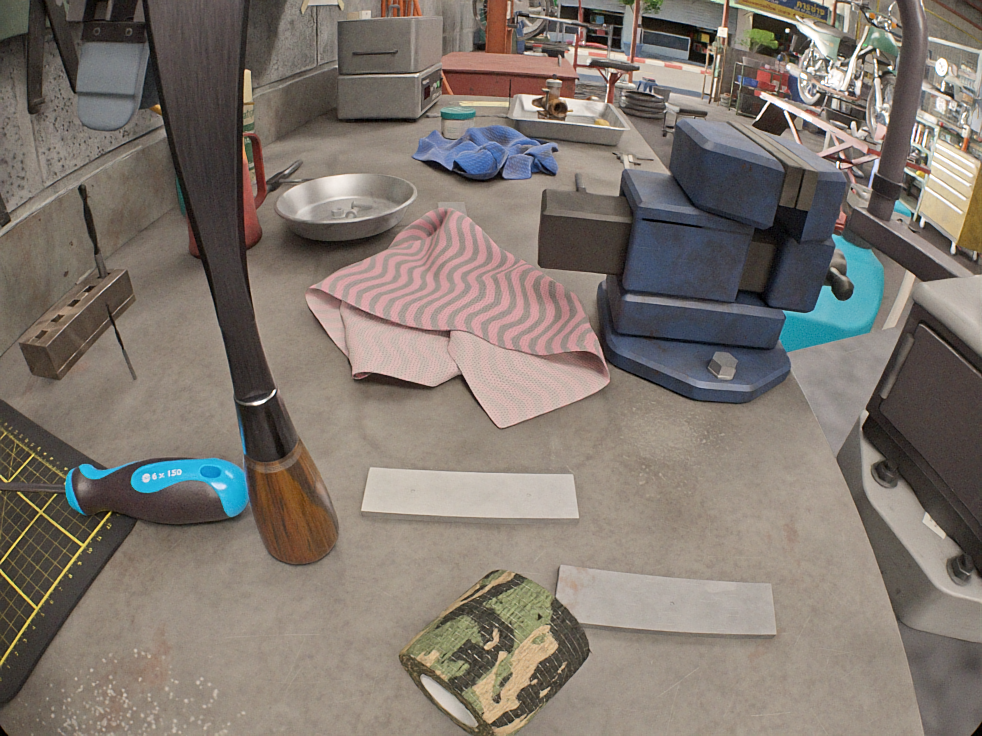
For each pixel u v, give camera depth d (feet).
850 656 0.626
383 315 1.284
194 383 1.119
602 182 2.379
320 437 1.015
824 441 1.046
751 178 0.945
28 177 1.164
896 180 1.138
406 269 1.460
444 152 2.635
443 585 0.774
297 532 0.717
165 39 0.367
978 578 0.721
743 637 0.683
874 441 1.071
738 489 0.941
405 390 1.143
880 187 1.175
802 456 1.009
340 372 1.181
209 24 0.381
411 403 1.111
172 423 1.009
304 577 0.762
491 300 1.329
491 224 1.888
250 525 0.830
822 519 0.869
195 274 1.542
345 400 1.107
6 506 0.733
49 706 0.465
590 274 1.606
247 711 0.564
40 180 1.234
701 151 0.978
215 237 0.499
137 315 1.341
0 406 0.958
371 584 0.765
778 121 14.863
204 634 0.650
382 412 1.084
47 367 1.058
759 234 1.130
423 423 1.065
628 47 46.925
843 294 1.087
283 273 1.549
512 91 5.303
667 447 1.033
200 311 1.366
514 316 1.329
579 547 0.840
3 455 0.836
